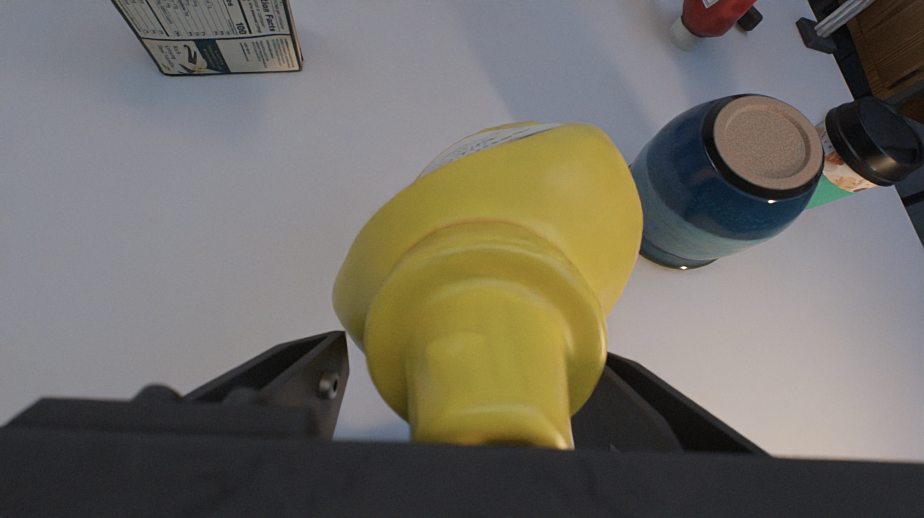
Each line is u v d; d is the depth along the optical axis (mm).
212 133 293
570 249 68
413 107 356
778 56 585
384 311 55
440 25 404
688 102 479
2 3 283
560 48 446
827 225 470
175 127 287
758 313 387
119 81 287
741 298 387
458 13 418
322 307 271
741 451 65
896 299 457
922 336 447
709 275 386
